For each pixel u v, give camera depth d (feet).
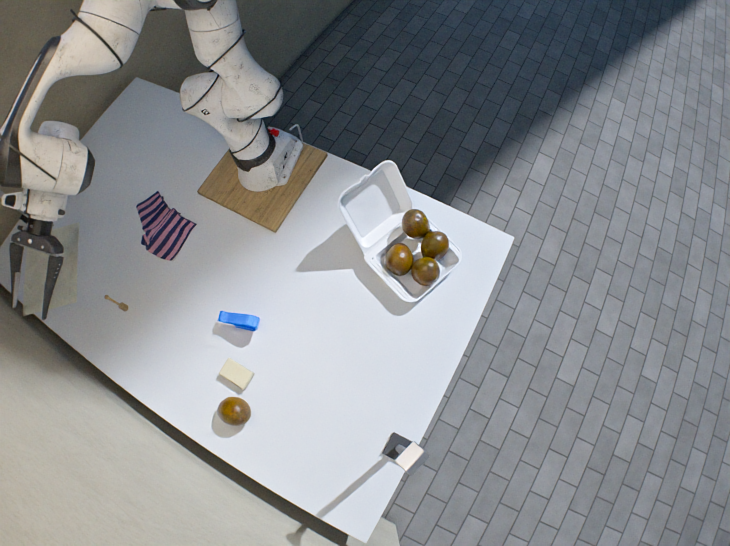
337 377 3.555
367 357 3.612
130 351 3.636
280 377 3.558
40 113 4.005
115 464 2.247
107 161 4.395
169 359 3.612
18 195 2.239
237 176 4.197
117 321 3.737
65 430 2.199
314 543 2.985
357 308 3.764
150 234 3.929
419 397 3.487
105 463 2.167
